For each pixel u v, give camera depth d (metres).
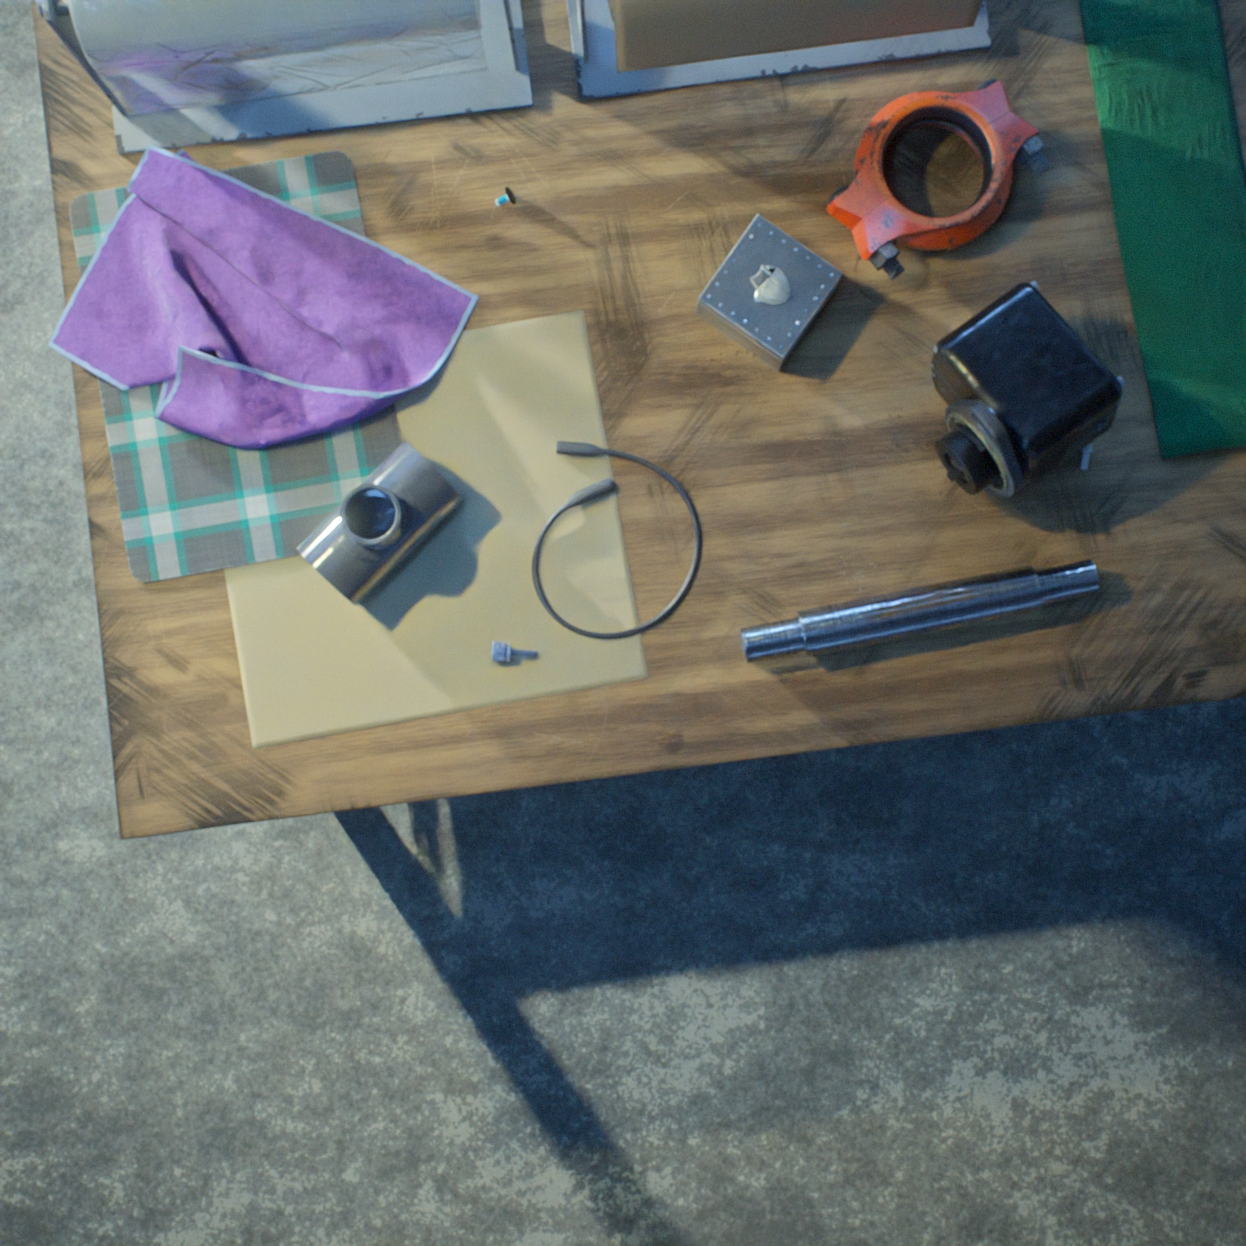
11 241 2.312
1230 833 2.252
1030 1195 2.215
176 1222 2.210
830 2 1.355
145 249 1.474
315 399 1.462
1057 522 1.470
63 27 1.334
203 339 1.441
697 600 1.464
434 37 1.498
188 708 1.456
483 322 1.483
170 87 1.494
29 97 2.328
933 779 2.257
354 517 1.448
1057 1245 2.210
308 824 2.251
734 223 1.490
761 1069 2.226
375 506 1.454
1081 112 1.498
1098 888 2.246
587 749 1.454
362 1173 2.215
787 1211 2.212
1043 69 1.501
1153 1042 2.230
